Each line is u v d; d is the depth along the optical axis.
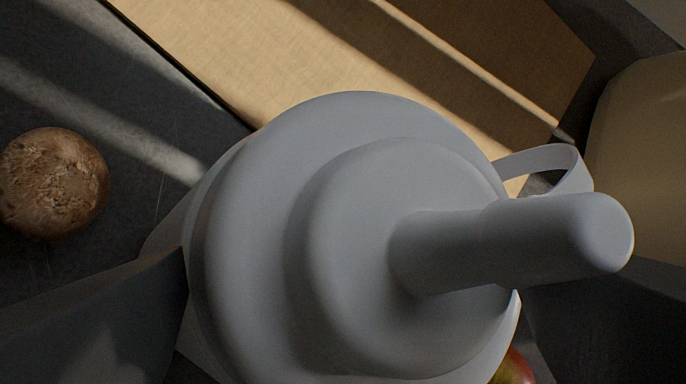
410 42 0.337
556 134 0.378
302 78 0.304
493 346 0.107
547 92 0.375
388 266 0.088
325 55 0.312
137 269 0.086
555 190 0.076
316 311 0.085
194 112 0.282
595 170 0.359
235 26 0.293
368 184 0.089
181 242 0.114
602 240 0.057
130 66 0.273
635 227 0.331
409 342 0.087
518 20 0.375
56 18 0.264
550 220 0.060
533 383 0.265
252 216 0.093
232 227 0.091
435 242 0.078
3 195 0.214
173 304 0.097
